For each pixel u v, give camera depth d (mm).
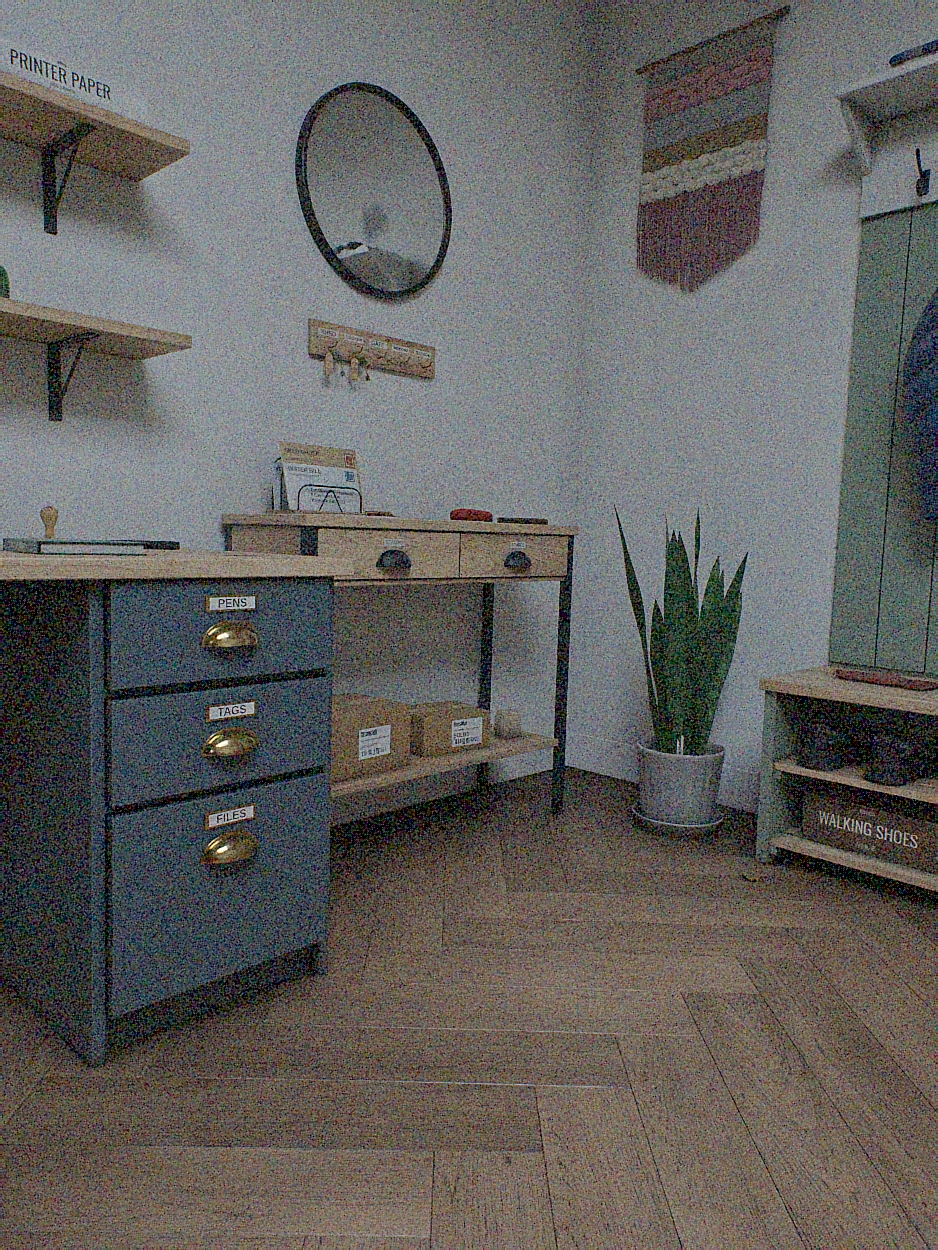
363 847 2246
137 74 1875
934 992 1611
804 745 2316
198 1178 1099
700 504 2713
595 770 3021
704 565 2714
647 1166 1141
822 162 2416
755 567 2599
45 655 1364
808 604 2495
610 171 2883
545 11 2717
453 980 1591
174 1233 1017
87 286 1838
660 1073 1337
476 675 2764
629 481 2887
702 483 2705
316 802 1531
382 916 1847
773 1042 1430
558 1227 1038
